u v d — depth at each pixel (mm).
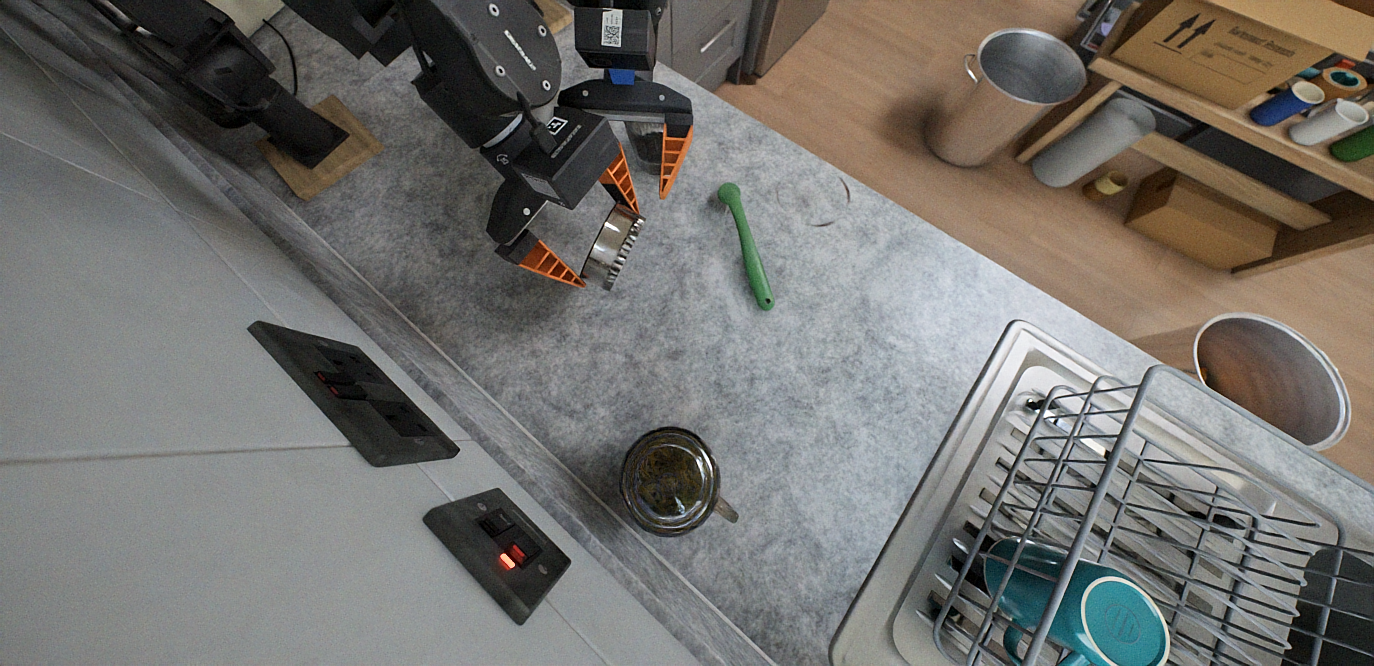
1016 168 1653
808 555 413
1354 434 1302
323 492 182
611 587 307
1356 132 1086
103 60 527
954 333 489
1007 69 1541
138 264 228
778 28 1573
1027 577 344
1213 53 1116
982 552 385
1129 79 1244
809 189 559
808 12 1721
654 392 469
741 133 592
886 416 458
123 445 136
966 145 1545
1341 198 1325
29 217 197
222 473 154
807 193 557
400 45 222
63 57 457
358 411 246
